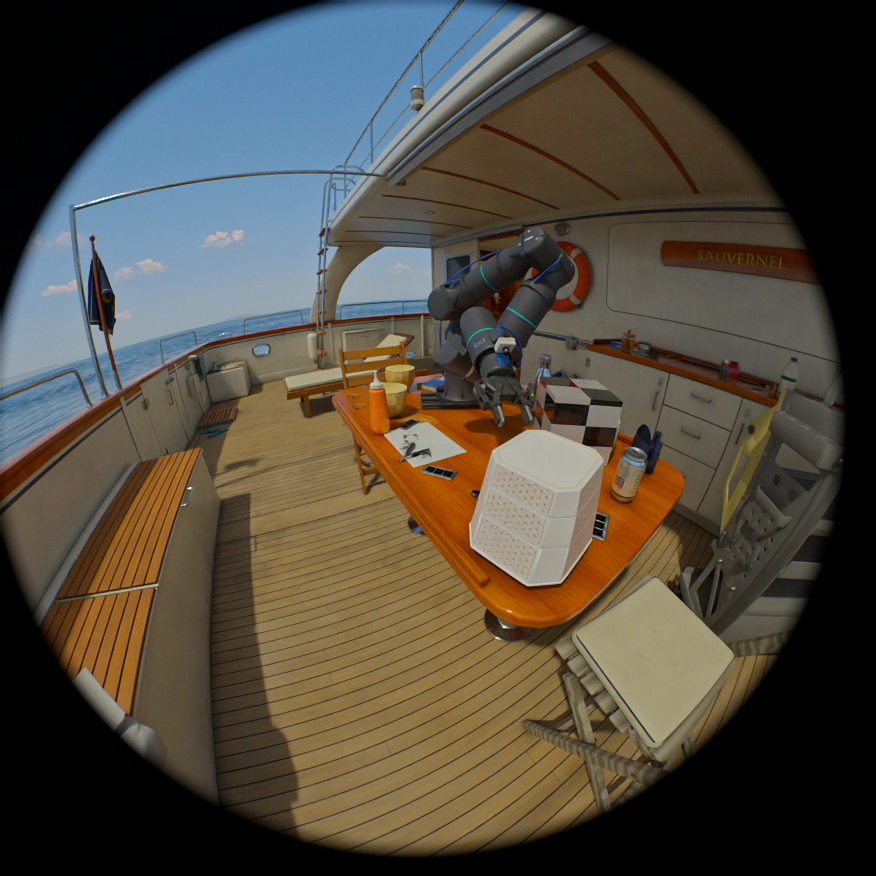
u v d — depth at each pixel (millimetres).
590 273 2056
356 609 1074
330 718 639
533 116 816
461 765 502
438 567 1290
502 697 700
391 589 1178
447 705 694
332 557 1346
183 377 2604
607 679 379
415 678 794
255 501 1734
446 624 1005
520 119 857
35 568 437
